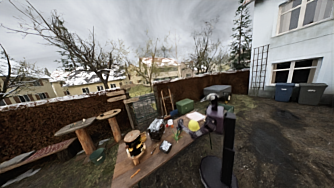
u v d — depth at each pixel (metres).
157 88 3.258
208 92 4.160
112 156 1.744
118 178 0.773
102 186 1.217
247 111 2.789
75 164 1.647
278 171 1.094
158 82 3.241
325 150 1.239
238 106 3.267
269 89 3.579
